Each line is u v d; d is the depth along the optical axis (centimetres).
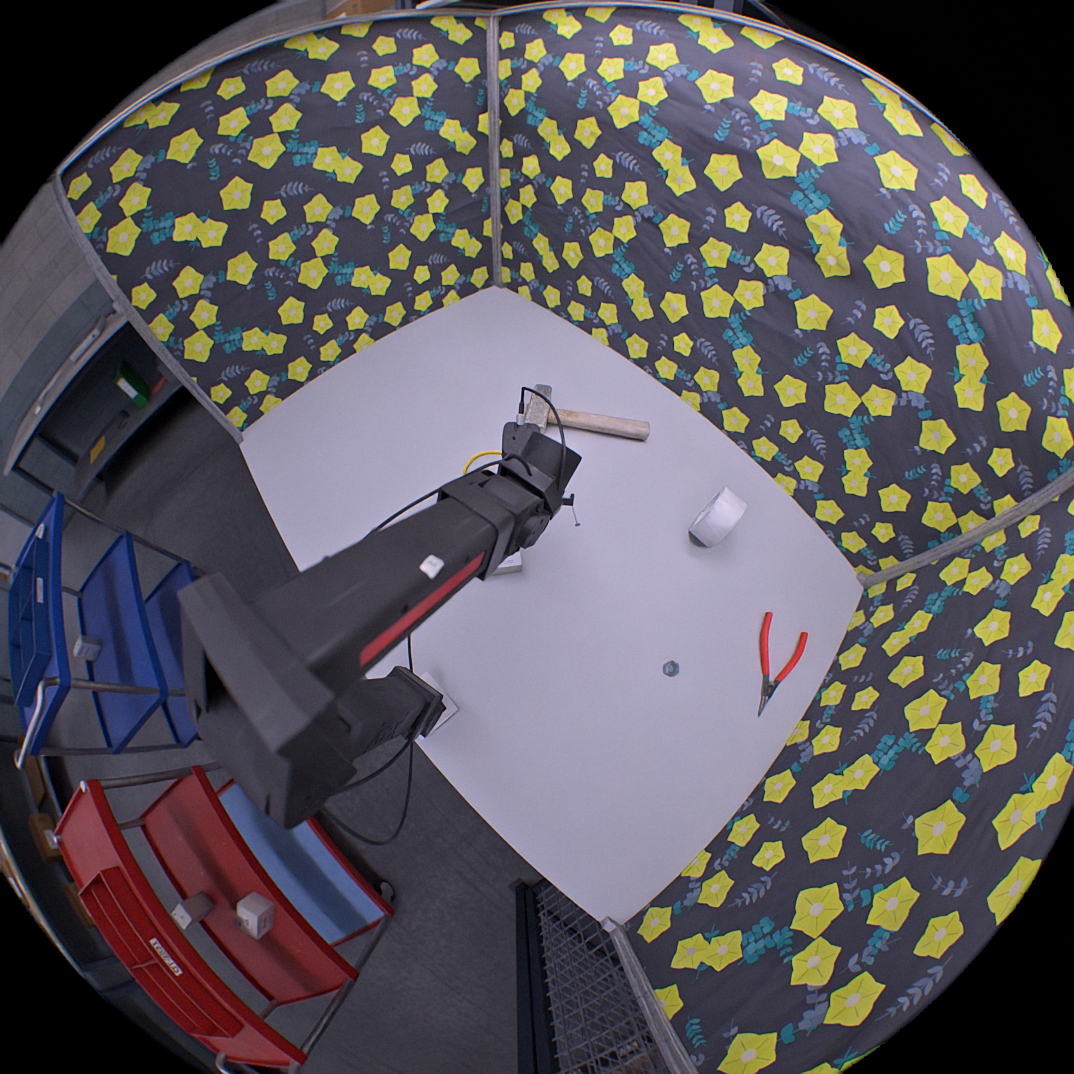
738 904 27.1
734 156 25.9
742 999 13.3
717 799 44.8
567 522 61.5
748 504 64.0
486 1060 53.2
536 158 47.7
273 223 38.7
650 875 40.6
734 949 20.8
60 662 35.7
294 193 36.3
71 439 116.1
